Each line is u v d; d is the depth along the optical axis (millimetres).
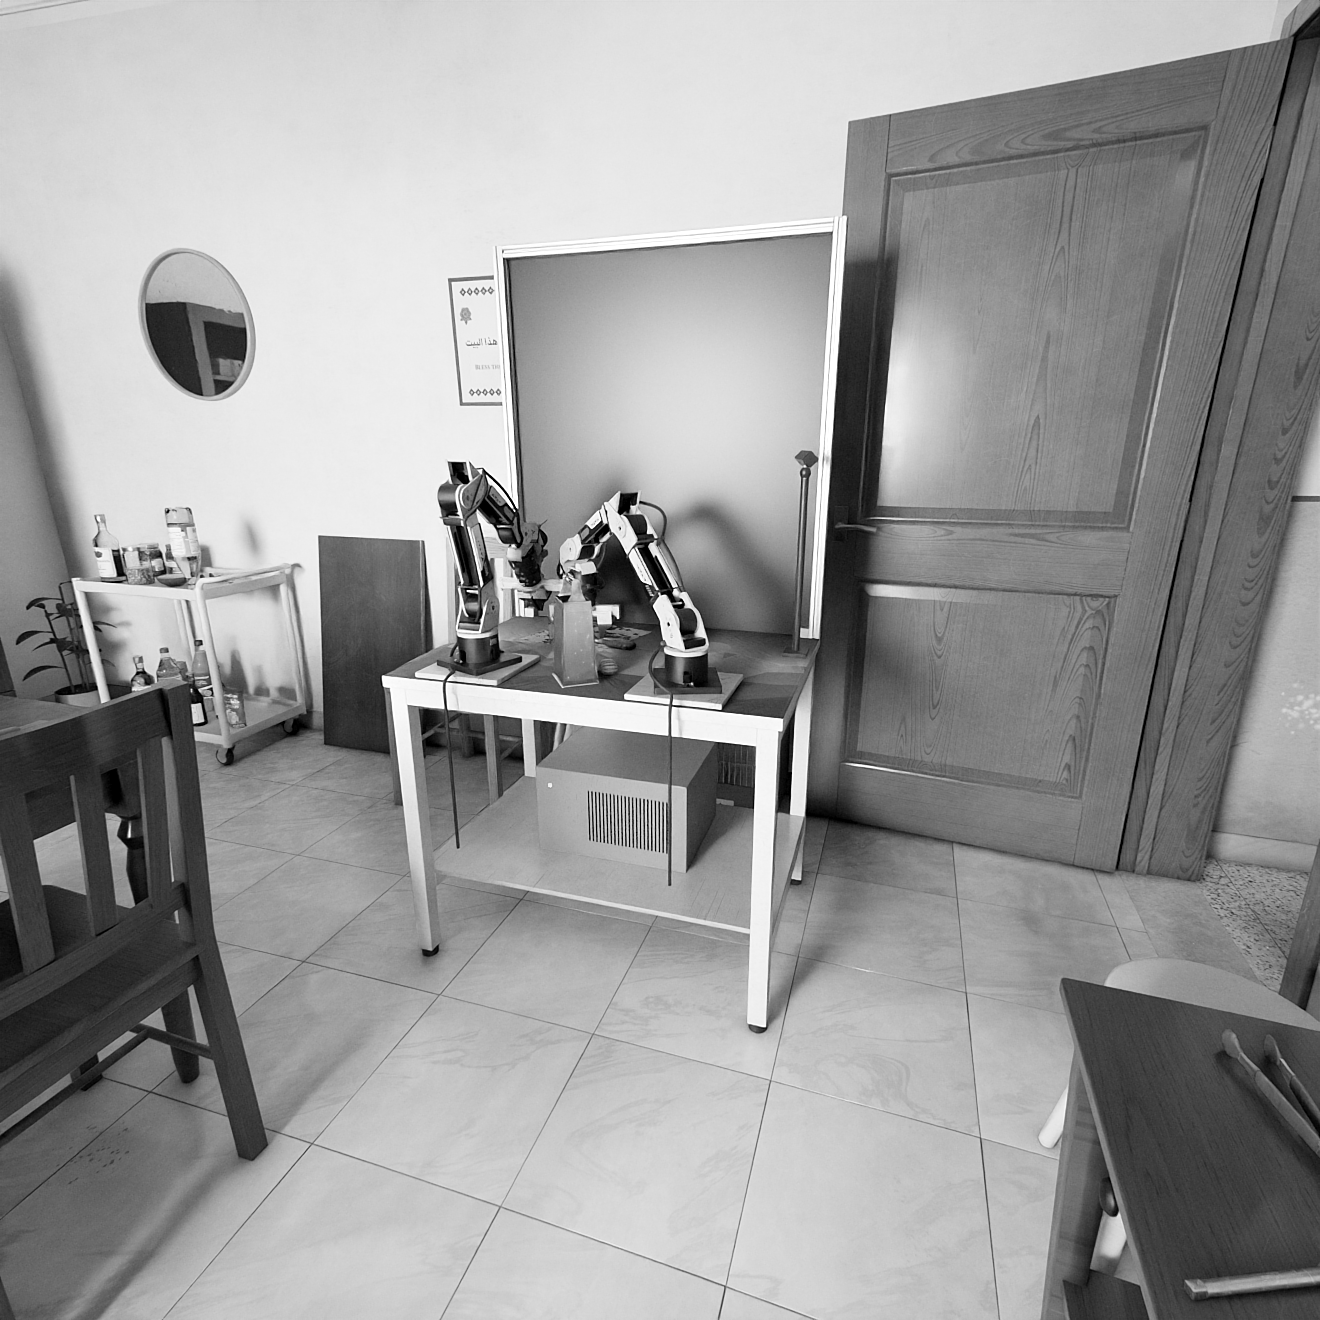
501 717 3098
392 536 3019
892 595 2318
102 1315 1169
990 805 2370
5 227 3184
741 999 1771
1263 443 1914
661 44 2249
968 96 2056
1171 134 1800
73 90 2907
